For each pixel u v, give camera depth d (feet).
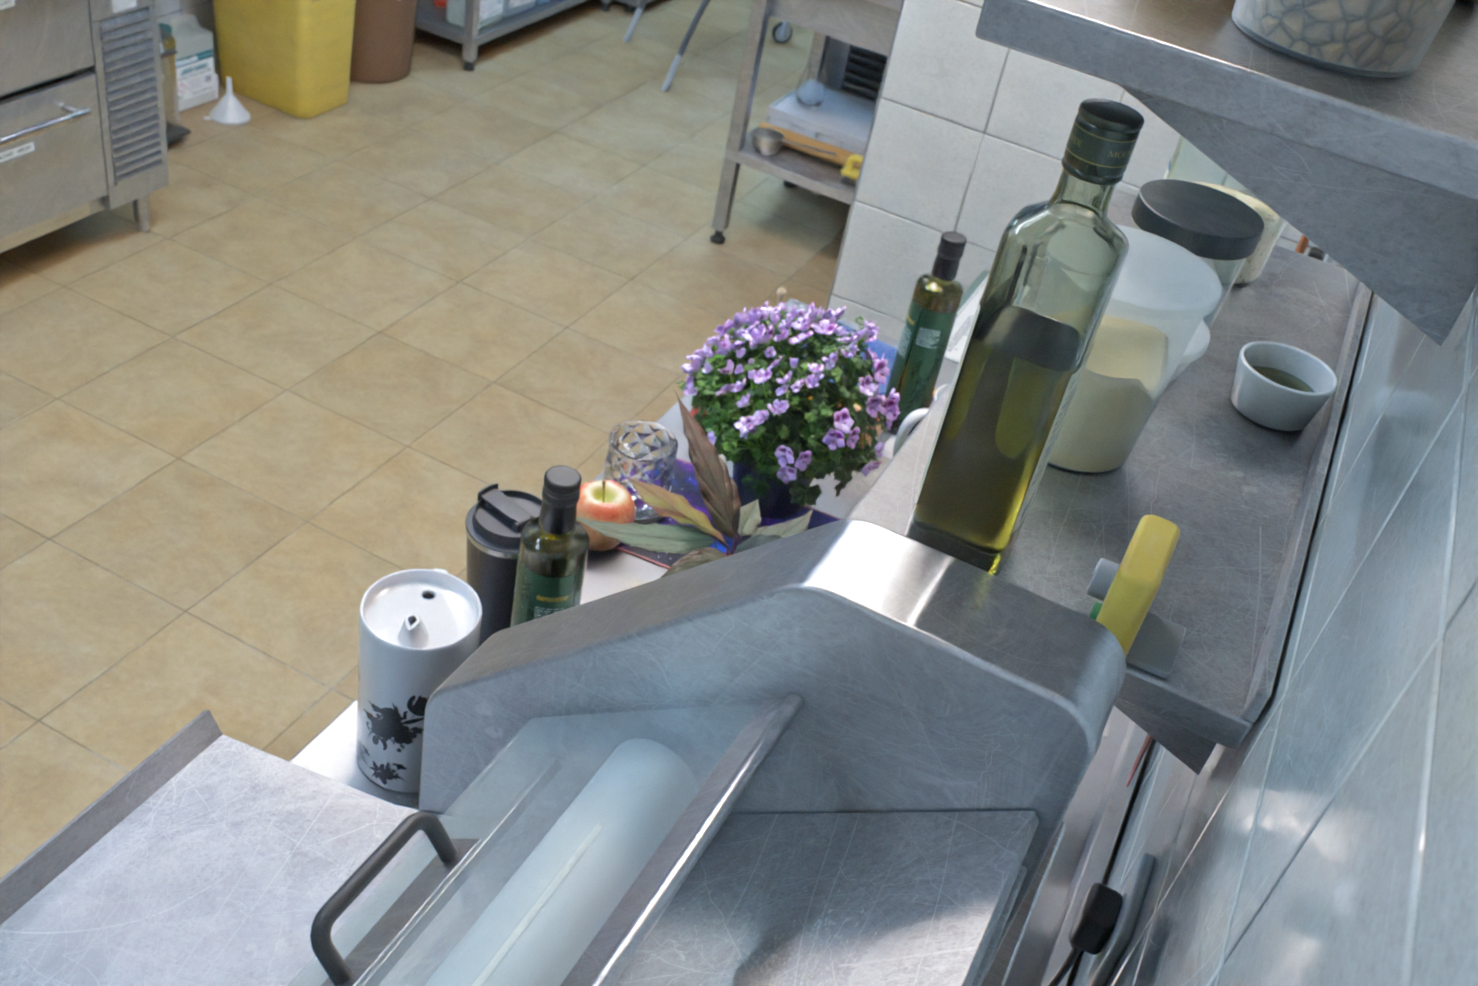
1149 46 2.119
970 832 2.450
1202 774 3.135
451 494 9.871
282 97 14.106
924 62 7.967
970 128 8.044
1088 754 2.331
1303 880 1.735
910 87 8.076
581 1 17.420
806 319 5.156
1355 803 1.649
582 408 10.983
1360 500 2.632
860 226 8.653
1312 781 1.945
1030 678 2.326
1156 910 2.921
